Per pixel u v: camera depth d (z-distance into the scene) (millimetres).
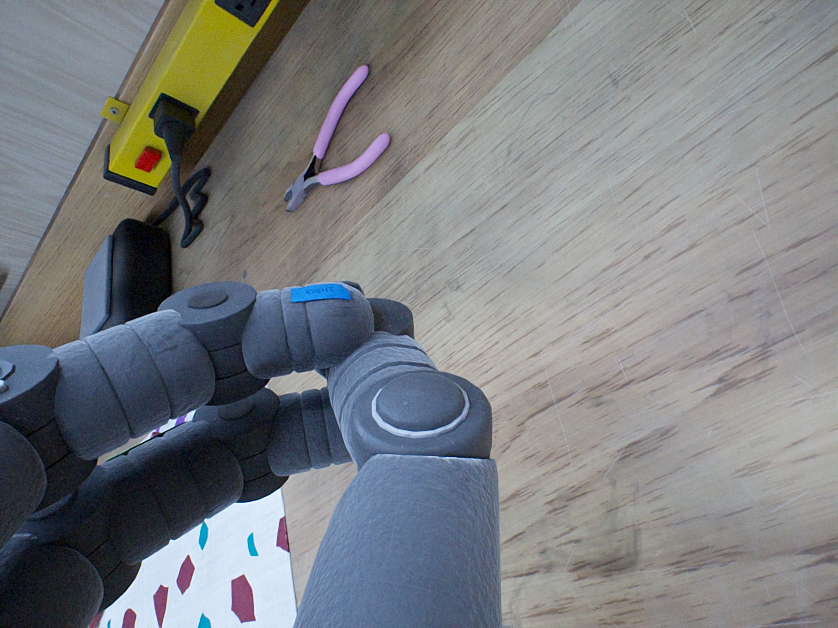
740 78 192
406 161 317
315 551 300
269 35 470
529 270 239
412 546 73
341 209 355
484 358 246
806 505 154
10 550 96
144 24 456
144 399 103
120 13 444
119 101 483
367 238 328
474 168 277
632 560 184
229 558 358
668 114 209
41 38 445
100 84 488
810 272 165
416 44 335
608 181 221
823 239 165
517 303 240
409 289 292
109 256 529
